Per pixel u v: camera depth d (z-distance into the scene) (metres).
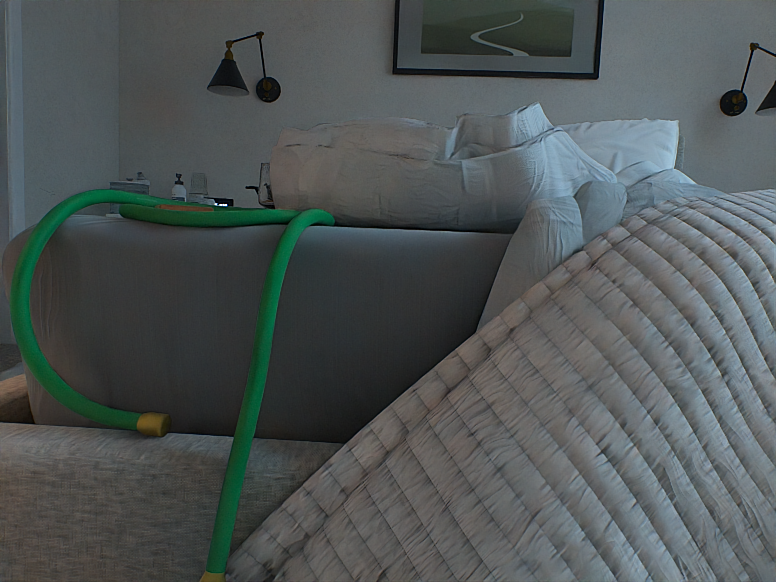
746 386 0.437
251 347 0.538
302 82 2.643
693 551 0.406
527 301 0.468
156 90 2.685
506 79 2.589
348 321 0.529
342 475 0.448
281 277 0.496
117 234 0.542
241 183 2.701
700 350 0.429
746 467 0.423
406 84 2.617
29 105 2.094
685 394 0.421
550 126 0.719
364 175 0.693
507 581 0.391
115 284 0.542
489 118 0.654
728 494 0.416
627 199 0.554
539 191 0.647
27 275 0.516
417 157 0.670
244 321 0.537
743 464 0.423
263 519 0.461
